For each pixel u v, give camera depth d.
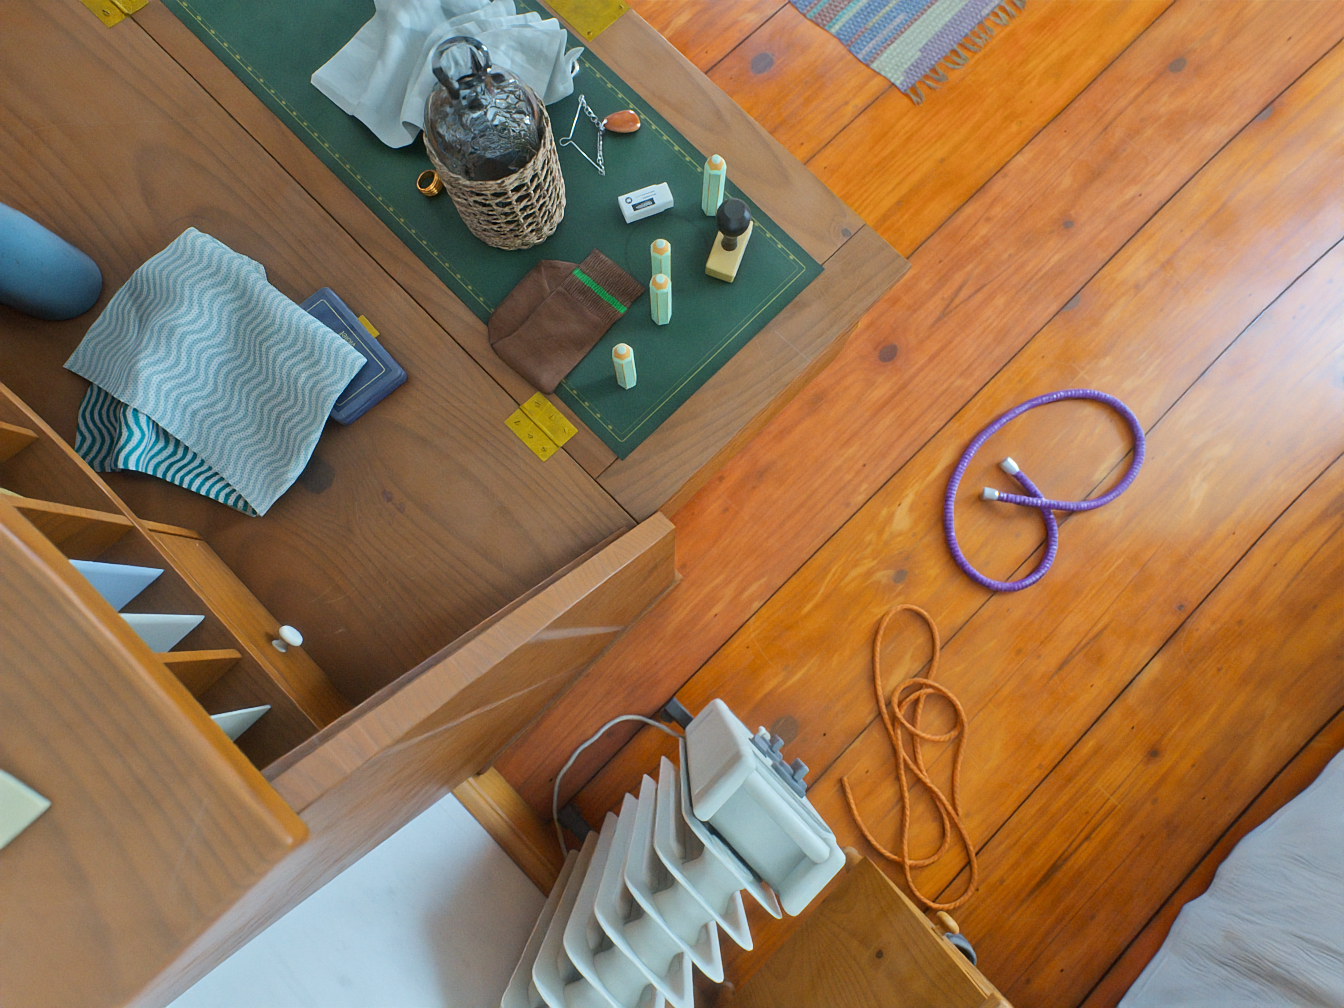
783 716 1.309
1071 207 1.471
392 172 0.632
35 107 0.633
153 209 0.623
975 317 1.431
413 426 0.599
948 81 1.508
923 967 0.812
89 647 0.296
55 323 0.606
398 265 0.619
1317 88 1.512
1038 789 1.298
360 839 0.591
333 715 0.521
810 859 0.713
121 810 0.287
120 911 0.282
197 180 0.628
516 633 0.430
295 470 0.579
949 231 1.457
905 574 1.352
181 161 0.630
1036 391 1.410
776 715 1.309
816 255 0.629
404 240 0.622
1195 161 1.491
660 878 0.791
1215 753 1.314
